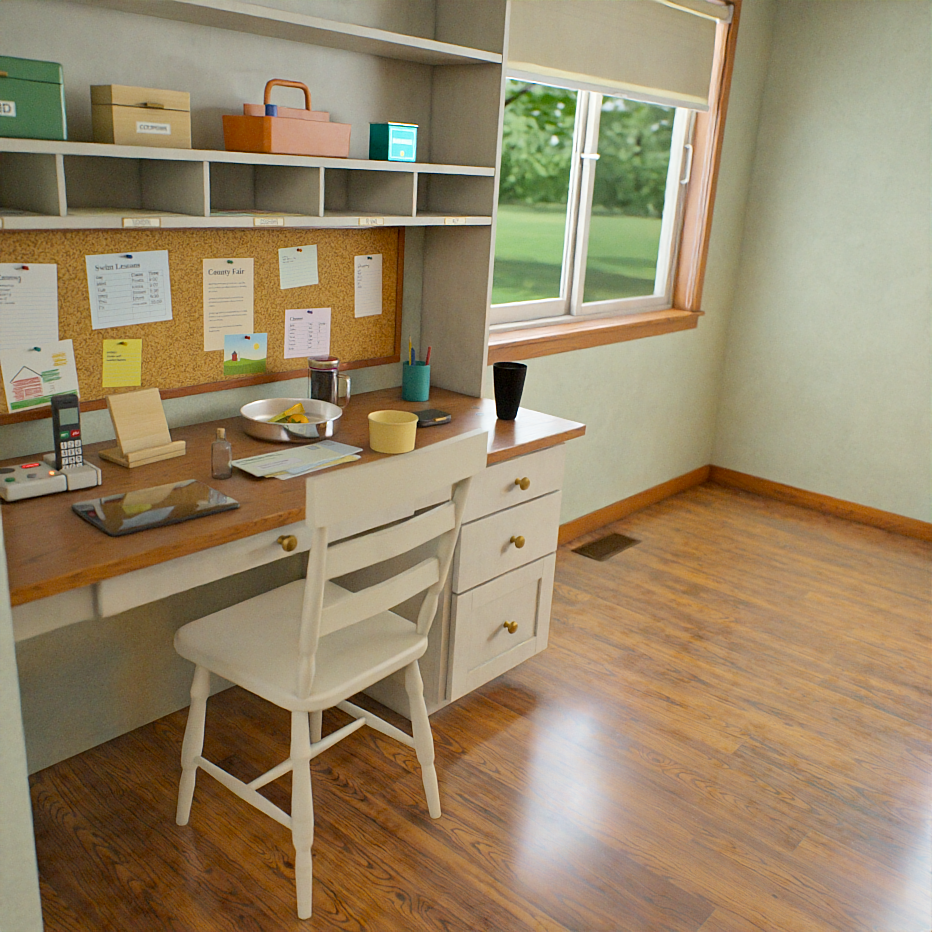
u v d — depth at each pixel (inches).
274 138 76.30
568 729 94.99
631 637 114.74
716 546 144.99
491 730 94.04
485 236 98.20
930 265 144.24
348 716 94.96
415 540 67.38
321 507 57.69
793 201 156.32
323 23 75.65
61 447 68.48
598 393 140.19
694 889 74.56
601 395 140.98
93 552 58.38
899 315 148.66
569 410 135.32
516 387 93.24
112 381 79.46
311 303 93.75
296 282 91.63
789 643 115.61
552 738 93.32
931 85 139.39
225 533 63.46
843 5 145.33
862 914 73.02
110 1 68.07
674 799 85.24
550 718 96.71
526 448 88.04
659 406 155.80
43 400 75.30
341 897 71.62
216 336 86.20
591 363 136.67
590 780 87.20
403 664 72.58
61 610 57.97
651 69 131.61
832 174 151.31
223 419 89.16
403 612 92.33
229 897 70.97
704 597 126.97
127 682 88.84
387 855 76.24
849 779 89.65
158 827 77.84
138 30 73.92
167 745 88.61
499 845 78.12
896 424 152.20
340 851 76.37
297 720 67.06
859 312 152.67
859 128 147.24
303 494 70.60
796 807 85.15
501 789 85.19
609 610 121.51
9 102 61.06
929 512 151.43
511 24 107.91
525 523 93.90
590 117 129.34
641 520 154.07
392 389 104.92
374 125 88.96
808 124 152.30
